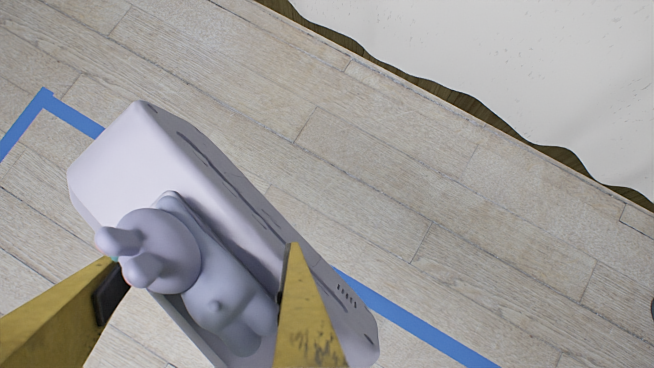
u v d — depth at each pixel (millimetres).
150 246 124
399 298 485
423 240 501
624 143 452
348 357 149
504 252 499
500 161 525
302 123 534
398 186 516
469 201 513
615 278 493
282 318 105
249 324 138
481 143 530
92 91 542
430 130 533
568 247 501
